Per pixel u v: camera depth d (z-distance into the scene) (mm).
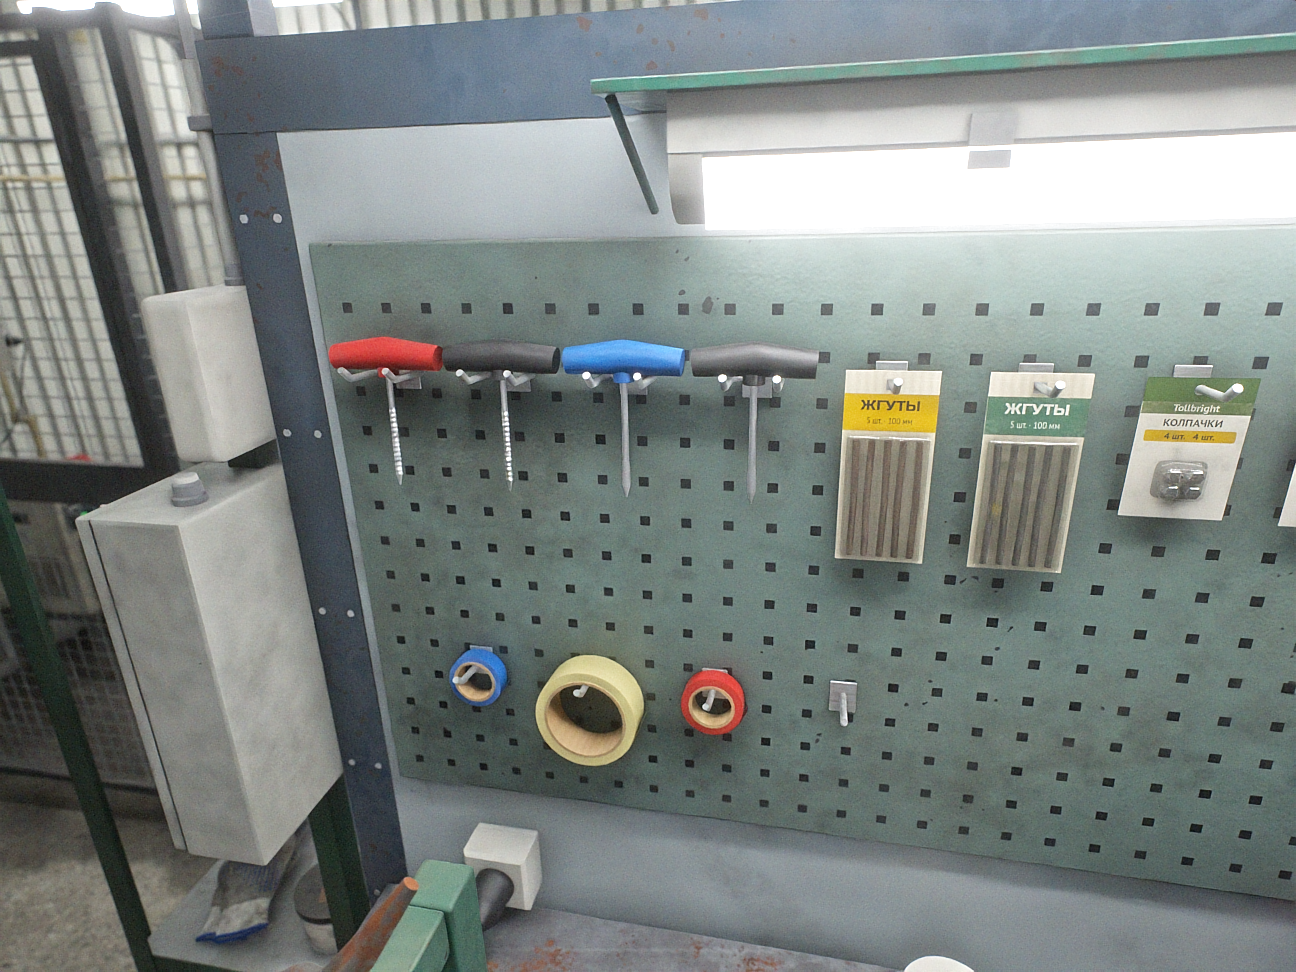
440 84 640
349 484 796
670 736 803
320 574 843
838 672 736
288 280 730
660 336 660
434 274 683
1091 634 672
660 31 593
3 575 944
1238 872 721
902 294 609
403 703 863
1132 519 632
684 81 476
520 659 809
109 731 2930
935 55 562
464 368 664
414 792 928
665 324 656
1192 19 525
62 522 2994
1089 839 742
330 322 720
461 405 722
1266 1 515
